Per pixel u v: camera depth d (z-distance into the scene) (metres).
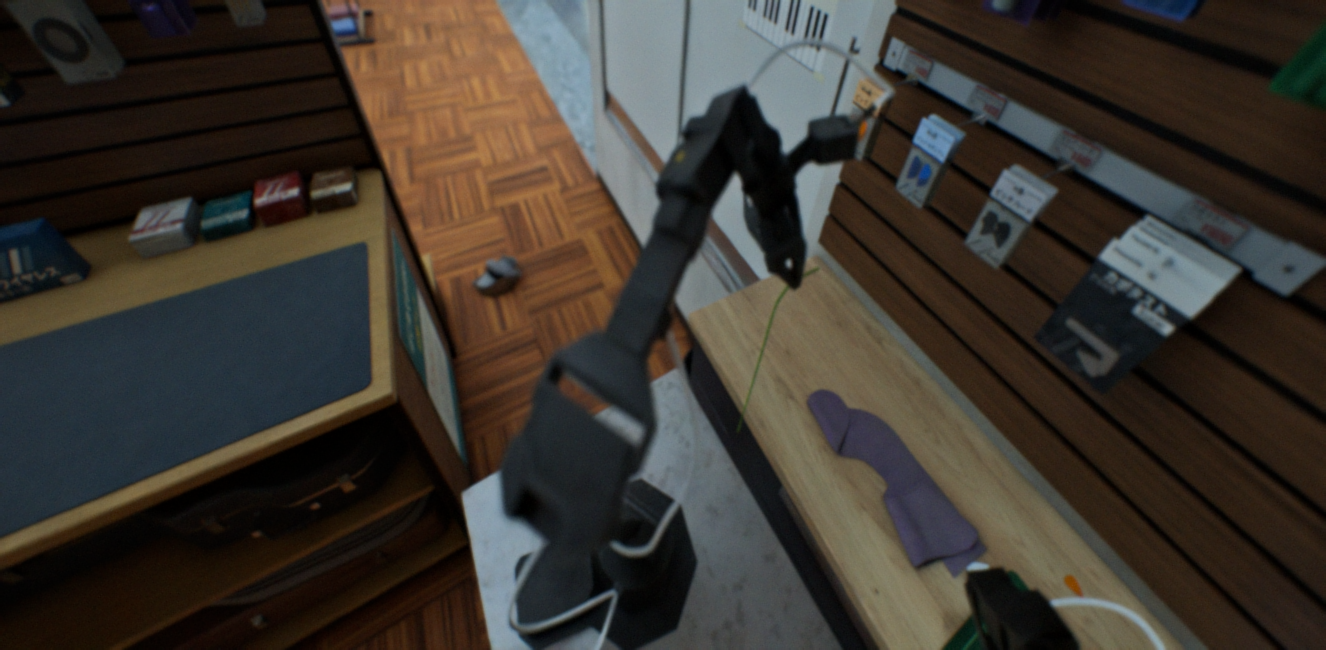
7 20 0.880
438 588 1.400
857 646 0.739
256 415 0.836
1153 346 0.490
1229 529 0.556
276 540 1.054
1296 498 0.503
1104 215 0.592
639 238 2.442
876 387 0.895
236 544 1.044
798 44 0.428
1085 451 0.681
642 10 1.786
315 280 1.061
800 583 0.669
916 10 0.753
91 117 1.008
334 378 0.897
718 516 0.724
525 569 0.394
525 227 2.553
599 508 0.284
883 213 0.913
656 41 1.740
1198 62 0.487
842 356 0.941
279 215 1.174
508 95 3.596
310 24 1.113
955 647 0.620
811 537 0.746
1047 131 0.618
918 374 0.923
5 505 0.712
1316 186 0.438
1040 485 0.774
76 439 0.786
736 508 0.734
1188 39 0.497
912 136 0.826
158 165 1.111
